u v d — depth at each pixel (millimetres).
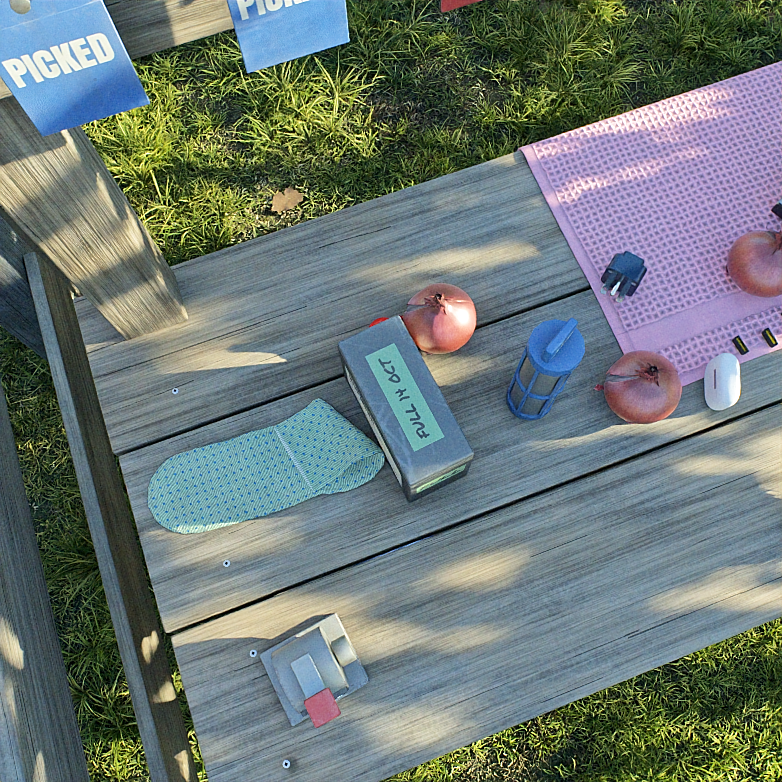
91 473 1180
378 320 781
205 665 707
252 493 752
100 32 395
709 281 818
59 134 515
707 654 1487
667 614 715
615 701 1461
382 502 752
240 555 738
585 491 752
